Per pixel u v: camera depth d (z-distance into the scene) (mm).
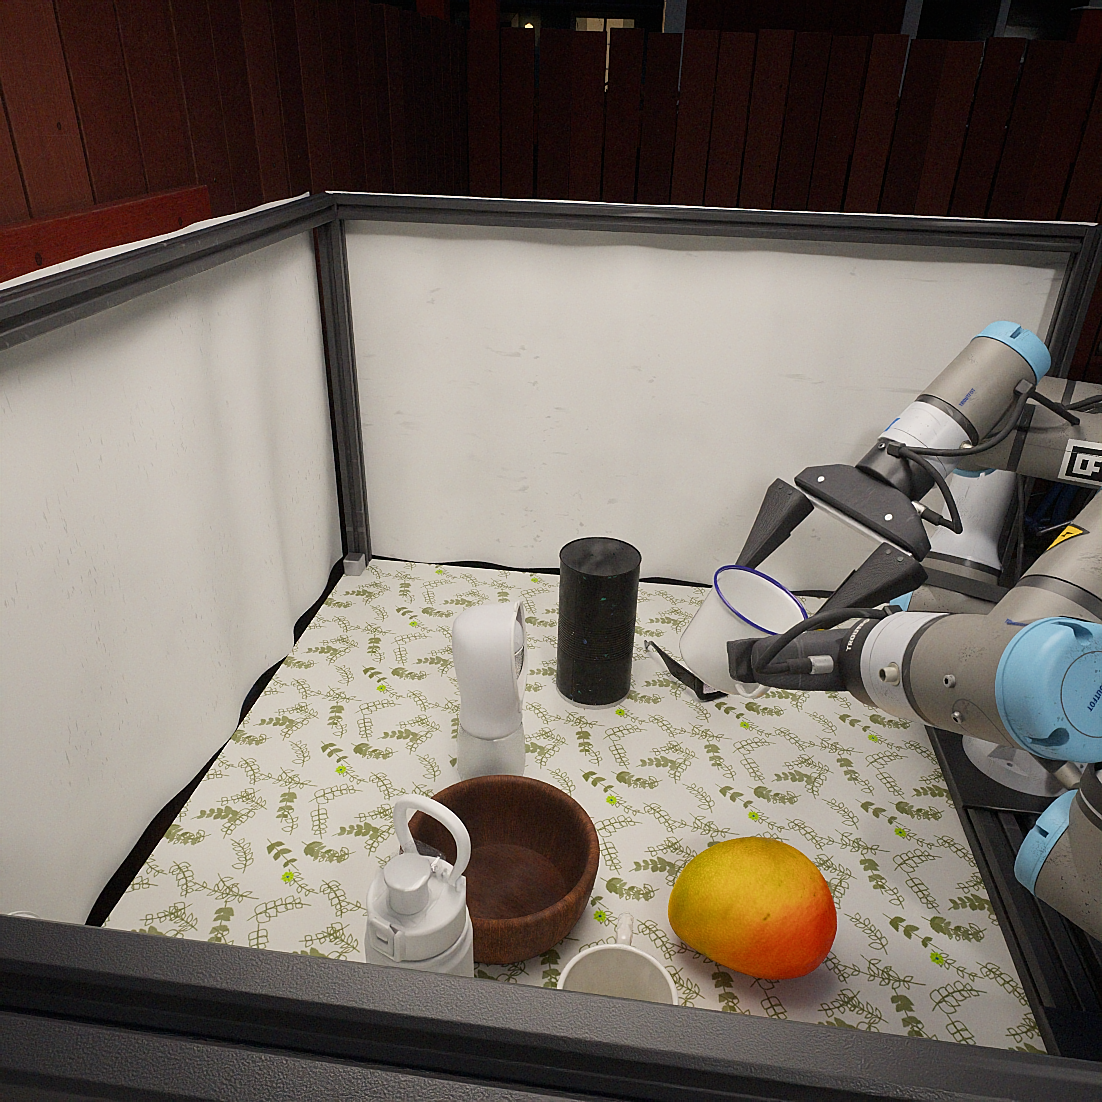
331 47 1757
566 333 1277
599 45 2863
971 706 414
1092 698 378
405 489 1413
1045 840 659
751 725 1116
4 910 720
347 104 1871
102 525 814
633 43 2849
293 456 1243
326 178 1787
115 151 1090
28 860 739
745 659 571
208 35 1286
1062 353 1158
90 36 1026
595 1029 152
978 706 409
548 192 3091
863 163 2937
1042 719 375
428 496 1413
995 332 721
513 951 775
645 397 1294
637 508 1377
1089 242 1087
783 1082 146
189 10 1230
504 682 898
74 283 673
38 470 708
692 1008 157
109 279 715
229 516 1058
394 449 1386
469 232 1222
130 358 839
